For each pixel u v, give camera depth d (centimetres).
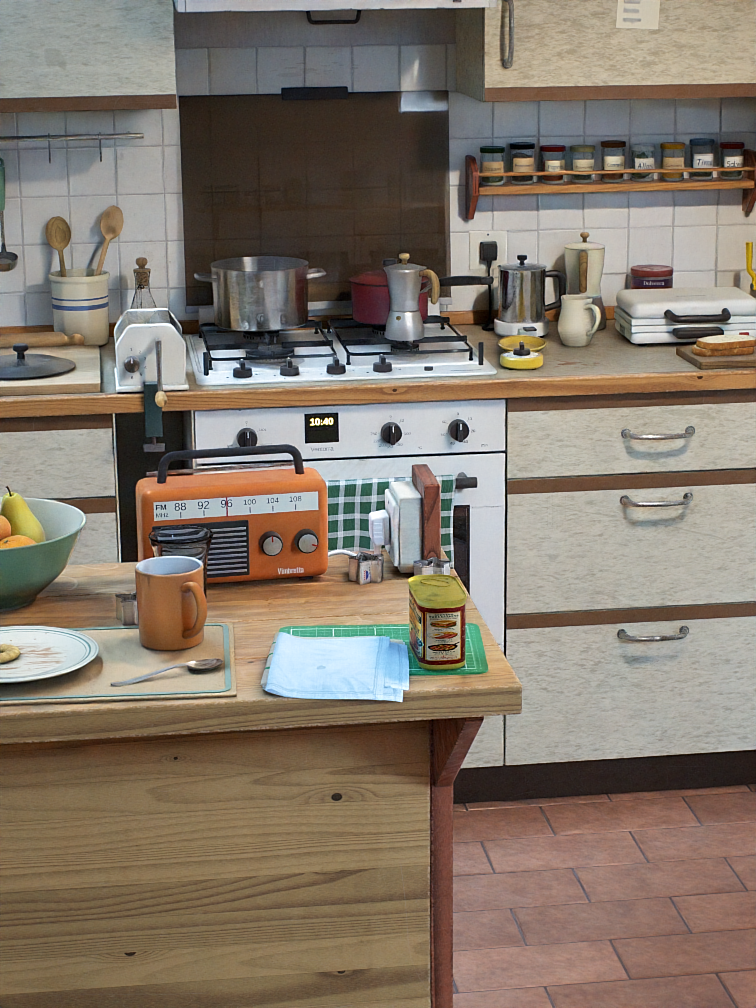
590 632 419.3
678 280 462.6
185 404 394.2
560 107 449.1
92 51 401.5
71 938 265.4
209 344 415.7
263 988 270.8
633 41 415.0
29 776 259.1
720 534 417.6
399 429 400.9
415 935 271.8
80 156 438.2
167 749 260.6
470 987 356.9
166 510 264.9
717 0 415.2
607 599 418.0
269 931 268.8
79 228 442.0
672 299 430.2
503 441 406.6
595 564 415.7
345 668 235.8
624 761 434.2
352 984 272.4
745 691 427.2
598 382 404.0
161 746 260.4
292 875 267.2
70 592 268.5
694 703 426.4
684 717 426.9
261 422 399.2
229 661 241.1
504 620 418.1
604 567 416.1
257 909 267.8
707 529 417.0
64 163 438.1
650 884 394.6
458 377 404.2
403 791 266.3
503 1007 350.0
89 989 267.6
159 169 441.1
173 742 260.4
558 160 452.1
